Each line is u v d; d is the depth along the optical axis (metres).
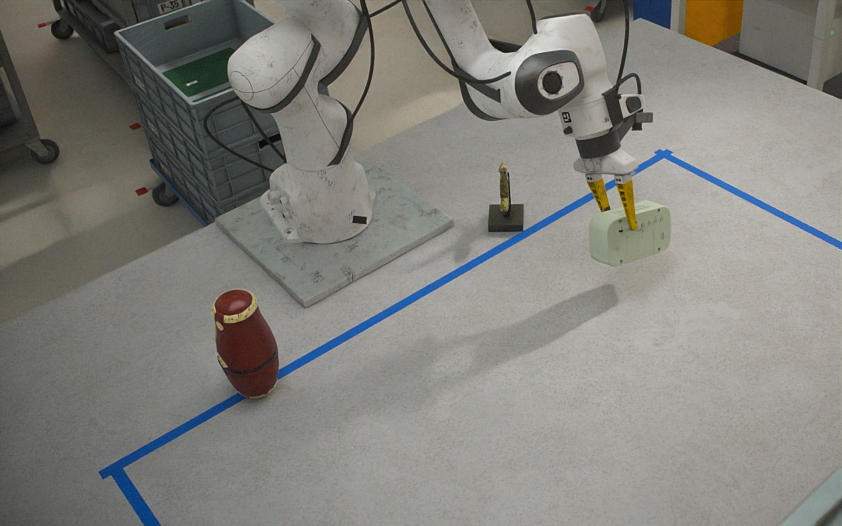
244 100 1.458
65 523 1.238
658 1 3.942
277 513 1.235
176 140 2.851
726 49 3.429
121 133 3.667
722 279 1.545
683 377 1.382
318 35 1.482
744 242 1.616
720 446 1.278
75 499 1.269
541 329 1.480
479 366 1.425
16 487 1.289
